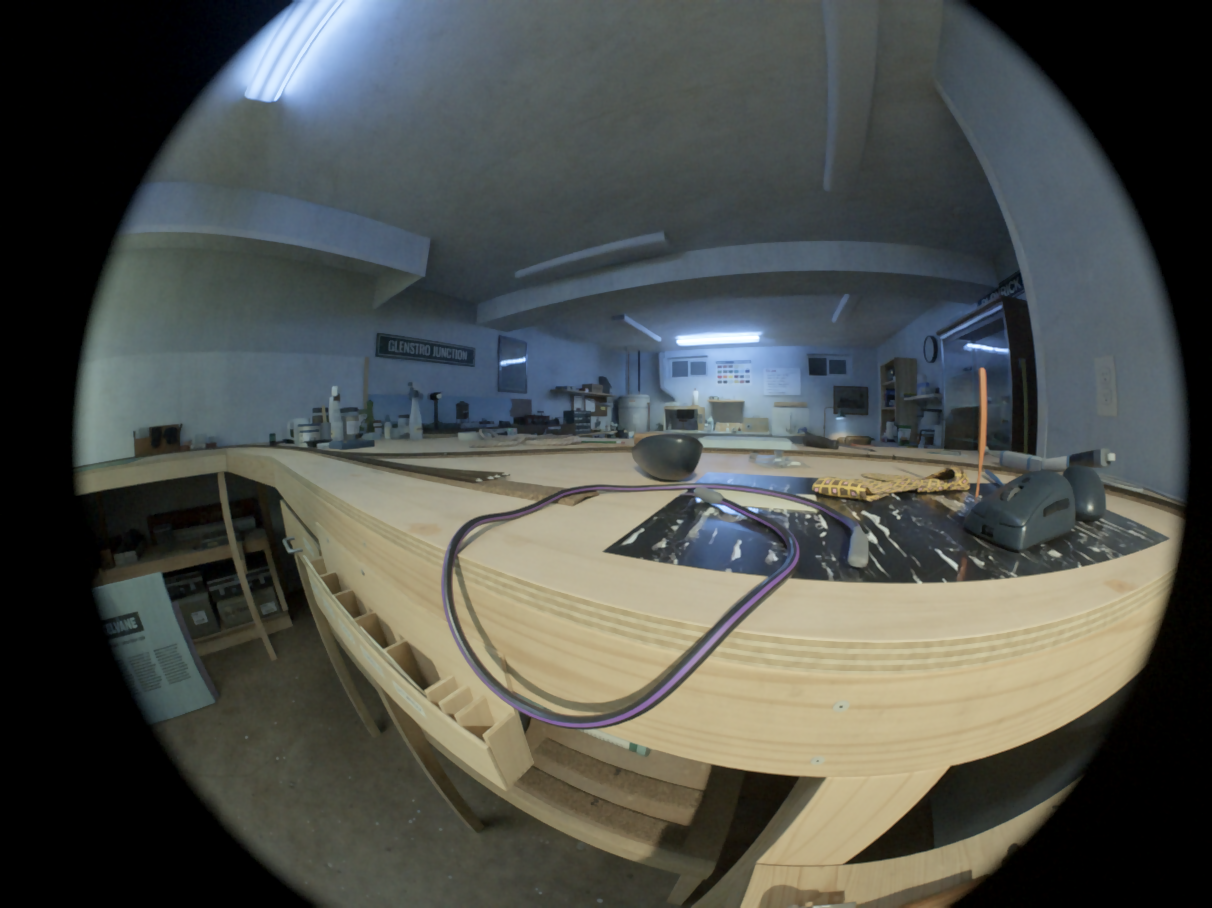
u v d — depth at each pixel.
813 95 0.612
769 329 3.977
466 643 0.131
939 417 1.972
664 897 0.281
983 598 0.080
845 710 0.084
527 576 0.144
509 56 0.505
